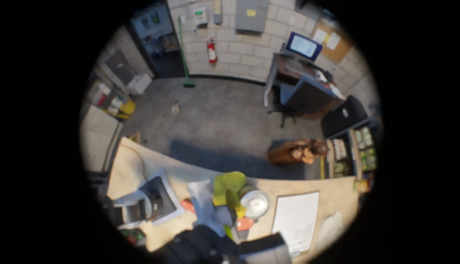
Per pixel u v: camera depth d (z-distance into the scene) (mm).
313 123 1434
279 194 265
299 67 932
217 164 1145
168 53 2664
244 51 1168
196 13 607
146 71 1613
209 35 976
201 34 959
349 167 755
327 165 1047
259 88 1705
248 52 1171
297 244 162
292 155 706
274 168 1129
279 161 986
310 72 919
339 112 948
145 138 1237
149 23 1501
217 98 1567
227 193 198
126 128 1297
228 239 66
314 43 610
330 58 739
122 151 296
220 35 970
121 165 268
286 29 699
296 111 950
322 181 270
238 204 166
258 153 1212
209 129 1334
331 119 1132
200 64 1497
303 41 658
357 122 645
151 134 1272
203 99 1556
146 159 296
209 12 655
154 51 2569
